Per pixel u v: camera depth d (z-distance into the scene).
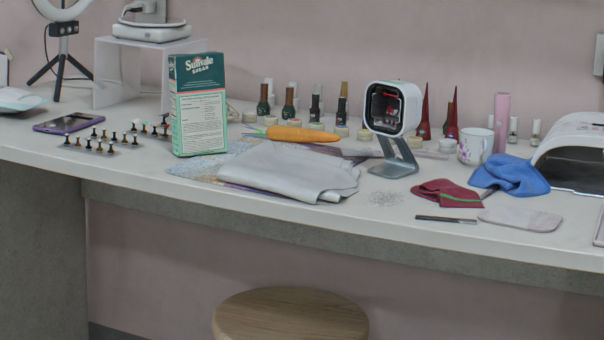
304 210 1.303
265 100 1.851
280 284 2.002
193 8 2.015
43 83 1.985
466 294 1.868
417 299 1.903
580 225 1.293
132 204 2.062
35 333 1.953
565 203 1.395
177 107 1.488
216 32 2.001
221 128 1.531
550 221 1.290
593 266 1.178
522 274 1.786
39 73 1.914
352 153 1.594
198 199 1.357
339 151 1.614
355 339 1.526
